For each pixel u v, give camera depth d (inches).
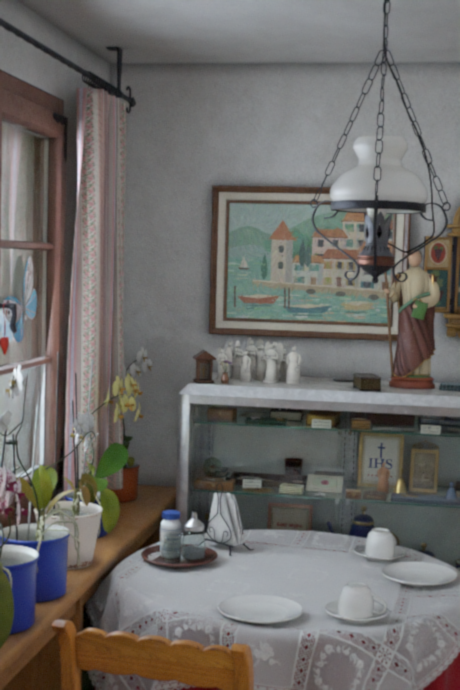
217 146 142.08
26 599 87.63
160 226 144.19
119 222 128.70
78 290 121.74
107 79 142.67
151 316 145.32
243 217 141.52
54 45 121.36
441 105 136.83
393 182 93.25
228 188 140.80
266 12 111.71
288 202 140.06
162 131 143.18
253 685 80.27
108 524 115.53
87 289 121.87
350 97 138.68
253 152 141.33
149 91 143.08
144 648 81.65
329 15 112.25
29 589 87.88
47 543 94.70
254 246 141.56
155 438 146.49
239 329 142.12
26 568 87.29
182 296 144.39
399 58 134.11
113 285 129.09
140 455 147.03
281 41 125.94
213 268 142.00
